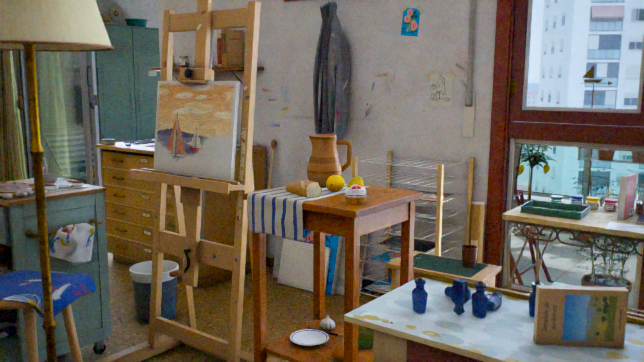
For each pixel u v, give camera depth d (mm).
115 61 6529
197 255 2480
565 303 1225
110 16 6920
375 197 1954
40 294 1905
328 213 1809
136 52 6722
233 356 2380
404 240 2068
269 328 3062
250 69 2287
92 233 2534
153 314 2673
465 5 3032
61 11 1507
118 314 3236
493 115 3004
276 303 3406
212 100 2358
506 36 2915
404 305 1459
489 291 1556
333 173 2113
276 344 2127
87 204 2586
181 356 2747
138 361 2645
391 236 3471
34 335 1925
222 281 3760
